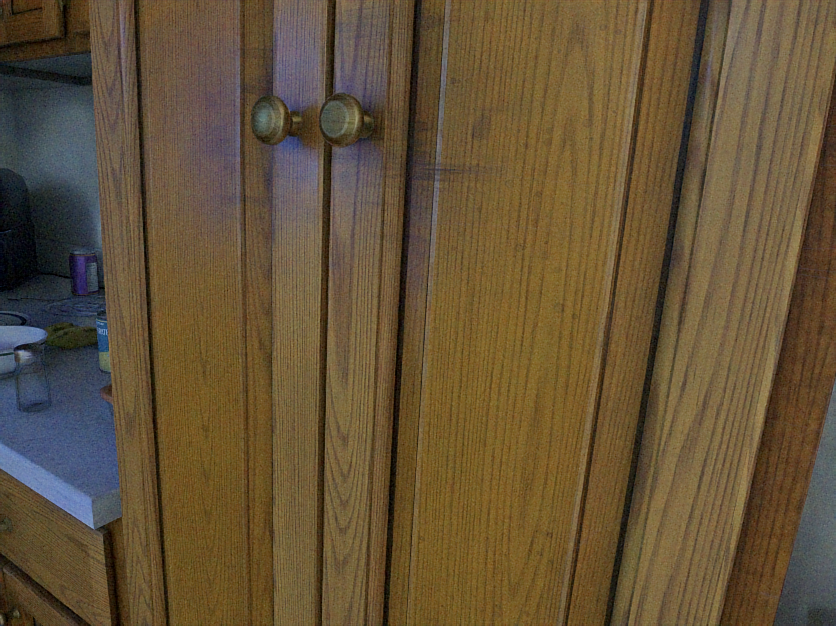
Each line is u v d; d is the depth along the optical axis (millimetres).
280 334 444
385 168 370
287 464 465
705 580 307
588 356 322
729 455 291
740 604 319
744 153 265
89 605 700
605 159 299
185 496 550
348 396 418
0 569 840
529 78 312
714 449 294
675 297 294
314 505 457
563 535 348
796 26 246
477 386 362
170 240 496
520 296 337
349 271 398
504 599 378
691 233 285
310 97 390
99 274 1656
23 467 695
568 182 311
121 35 487
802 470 292
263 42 416
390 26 350
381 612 450
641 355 316
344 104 343
